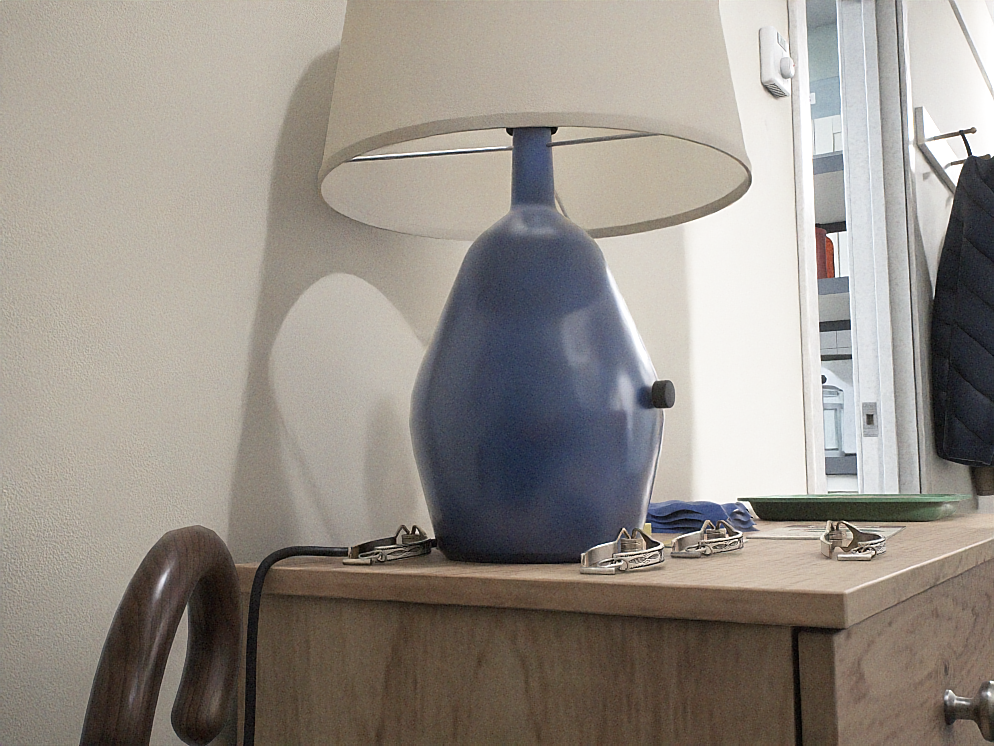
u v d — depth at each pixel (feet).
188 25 2.053
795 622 1.428
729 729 1.490
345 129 1.947
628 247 3.732
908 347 8.024
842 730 1.437
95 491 1.808
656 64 1.826
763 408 4.896
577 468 1.890
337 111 2.007
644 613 1.542
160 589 1.402
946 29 10.515
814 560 1.931
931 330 8.745
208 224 2.064
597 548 1.815
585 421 1.886
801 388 5.440
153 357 1.931
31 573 1.697
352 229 2.439
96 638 1.792
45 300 1.749
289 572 1.902
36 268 1.739
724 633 1.504
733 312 4.627
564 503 1.894
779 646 1.462
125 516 1.857
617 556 1.709
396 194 2.465
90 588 1.788
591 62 1.782
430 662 1.760
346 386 2.386
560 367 1.897
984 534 2.757
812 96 13.212
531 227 2.043
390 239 2.559
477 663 1.713
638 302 3.775
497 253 2.029
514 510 1.899
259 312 2.167
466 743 1.712
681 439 4.034
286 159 2.265
